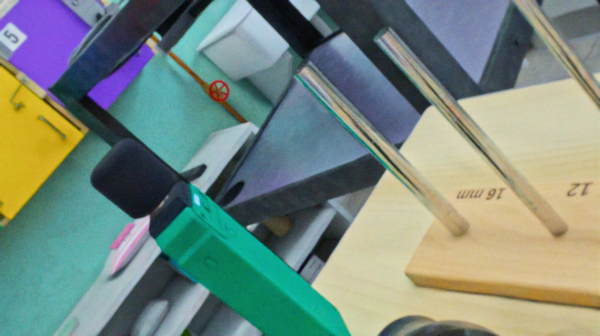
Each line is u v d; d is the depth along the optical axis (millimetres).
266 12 1530
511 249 441
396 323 412
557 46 291
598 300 371
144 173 455
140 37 926
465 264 466
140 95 1923
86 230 1834
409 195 627
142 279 1882
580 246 398
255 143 1396
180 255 461
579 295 379
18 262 1748
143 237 1704
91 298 1735
